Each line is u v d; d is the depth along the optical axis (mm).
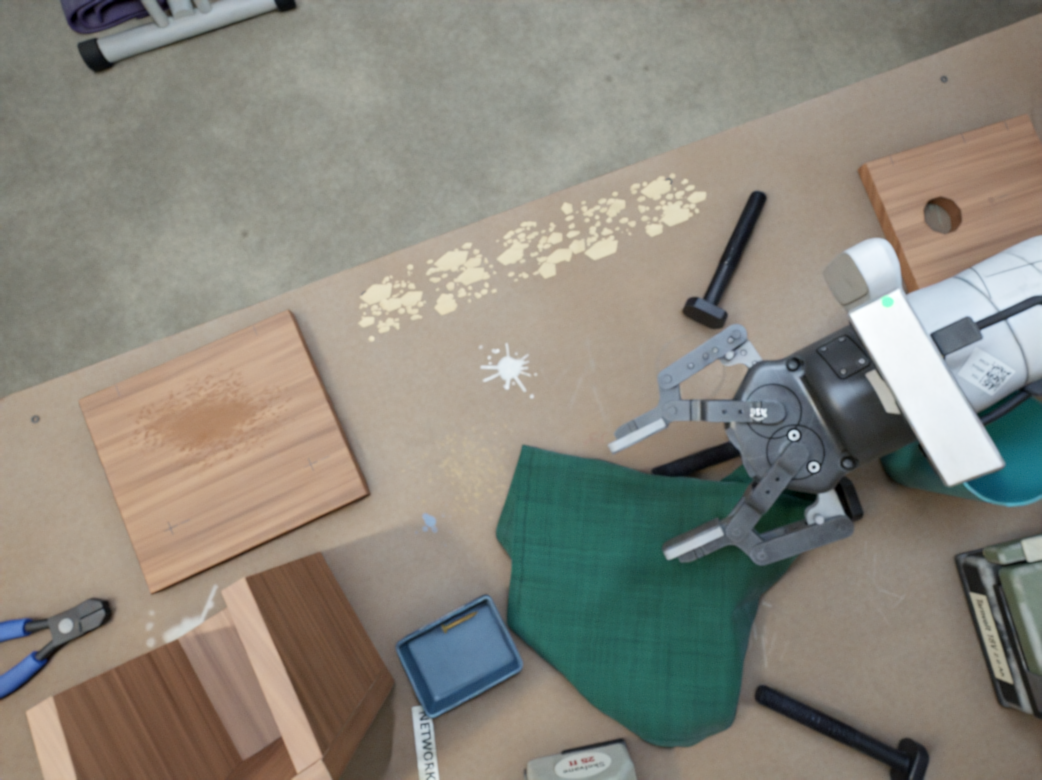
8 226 1531
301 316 611
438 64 1636
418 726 559
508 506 587
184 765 468
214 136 1585
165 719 476
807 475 392
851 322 316
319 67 1623
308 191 1572
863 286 363
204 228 1548
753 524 398
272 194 1568
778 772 565
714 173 649
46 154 1562
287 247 1549
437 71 1633
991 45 683
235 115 1595
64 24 1615
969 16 1714
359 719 450
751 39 1680
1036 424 515
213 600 570
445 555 583
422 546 583
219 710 538
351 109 1609
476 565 583
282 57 1623
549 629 560
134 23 1623
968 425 298
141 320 1509
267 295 1529
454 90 1627
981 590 571
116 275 1523
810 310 631
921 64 677
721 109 1646
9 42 1602
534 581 559
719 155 652
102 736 415
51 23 1614
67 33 1612
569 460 585
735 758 566
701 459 585
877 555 597
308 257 1547
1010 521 607
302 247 1550
